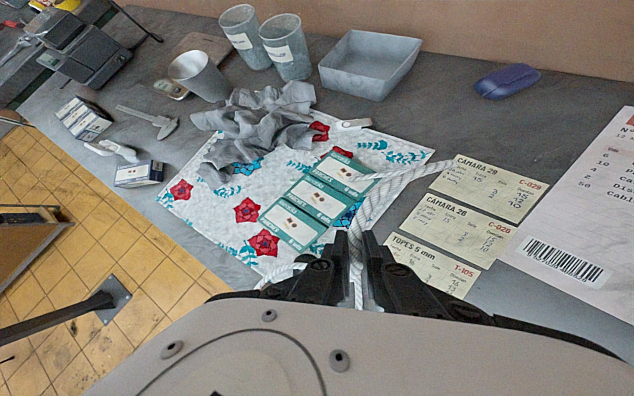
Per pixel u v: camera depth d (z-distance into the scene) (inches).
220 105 12.96
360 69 11.91
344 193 8.94
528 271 7.42
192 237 11.39
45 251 60.35
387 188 4.16
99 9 24.22
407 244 8.63
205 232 11.10
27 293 56.98
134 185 13.27
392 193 9.31
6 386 49.39
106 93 18.14
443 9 9.28
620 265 6.89
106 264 53.30
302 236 8.77
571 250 7.31
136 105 16.49
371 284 3.11
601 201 7.52
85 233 58.58
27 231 52.30
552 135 8.59
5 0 27.22
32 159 77.24
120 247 53.88
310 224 8.84
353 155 10.34
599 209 7.46
